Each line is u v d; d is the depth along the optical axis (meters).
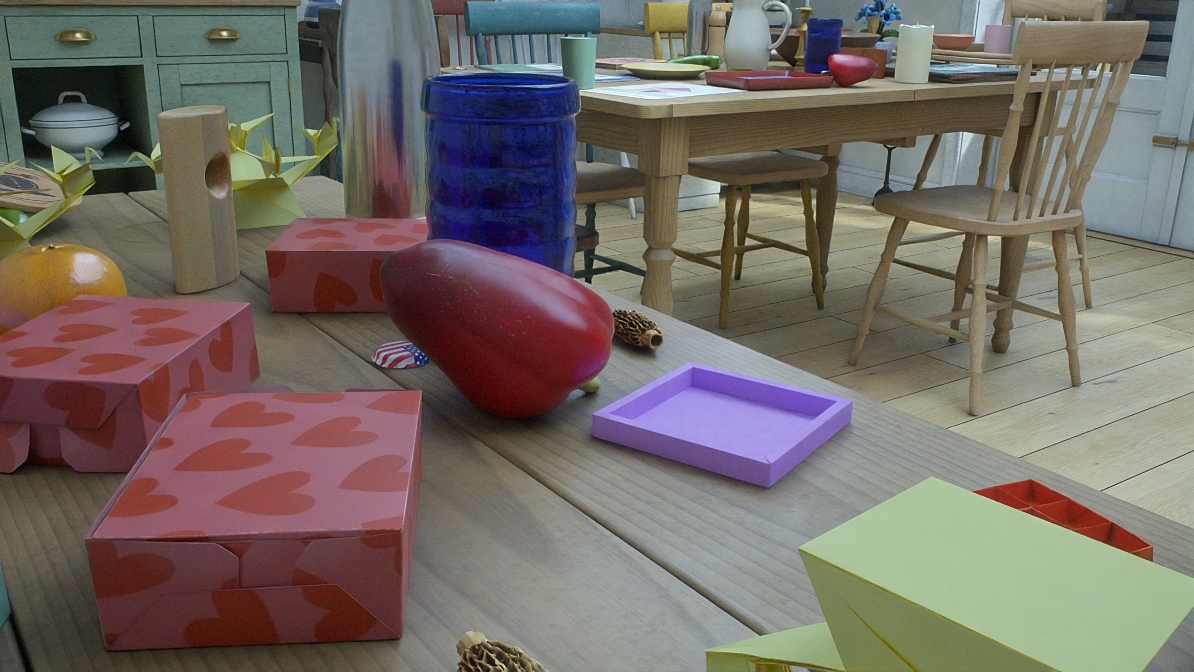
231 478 0.343
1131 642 0.203
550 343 0.463
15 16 3.156
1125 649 0.200
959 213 2.603
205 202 0.662
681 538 0.390
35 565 0.363
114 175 3.844
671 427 0.483
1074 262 4.029
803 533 0.395
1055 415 2.590
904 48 2.489
